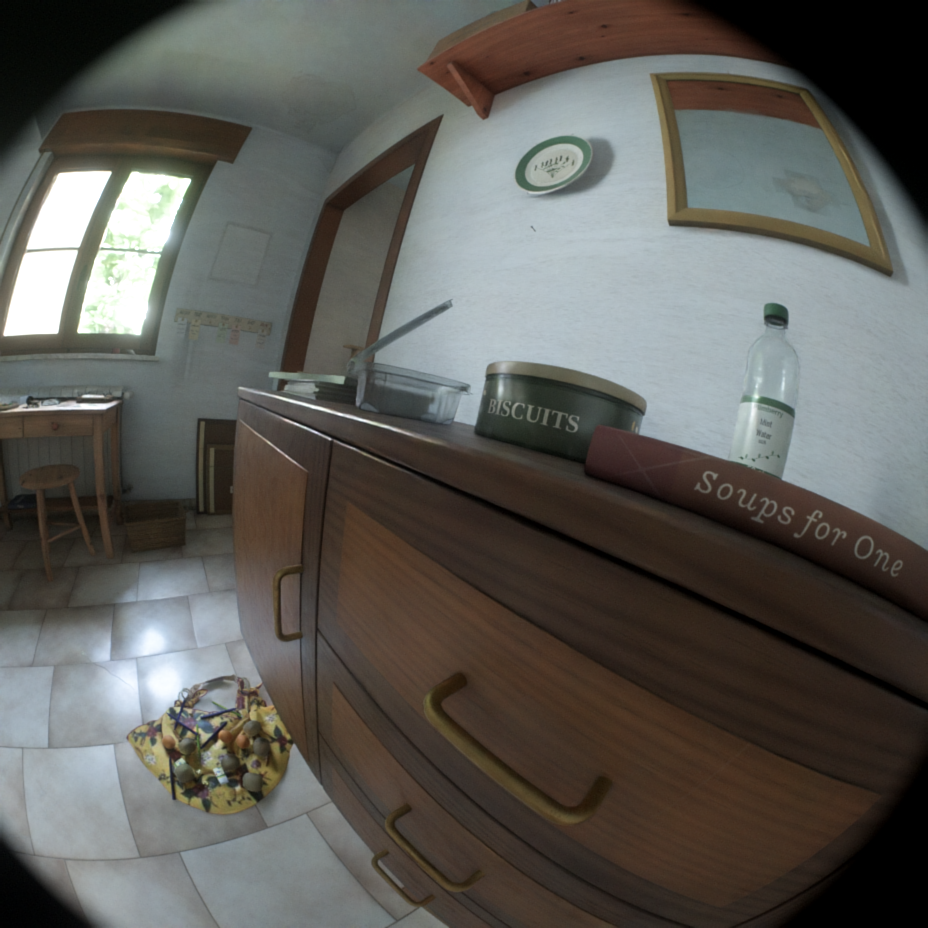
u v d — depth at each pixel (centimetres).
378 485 23.2
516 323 64.2
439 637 19.0
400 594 21.7
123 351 123.0
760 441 22.8
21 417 57.5
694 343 39.6
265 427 45.8
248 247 144.3
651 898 6.3
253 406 52.6
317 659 34.9
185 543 139.5
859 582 5.5
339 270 191.1
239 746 55.3
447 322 78.8
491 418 29.8
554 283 56.6
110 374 117.0
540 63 35.4
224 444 179.7
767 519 9.1
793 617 6.2
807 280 21.7
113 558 104.6
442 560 18.8
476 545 17.0
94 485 119.9
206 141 83.3
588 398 24.5
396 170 111.4
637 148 35.3
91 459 115.3
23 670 33.8
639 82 24.9
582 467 21.0
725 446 38.0
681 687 9.3
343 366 223.0
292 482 36.1
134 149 56.5
